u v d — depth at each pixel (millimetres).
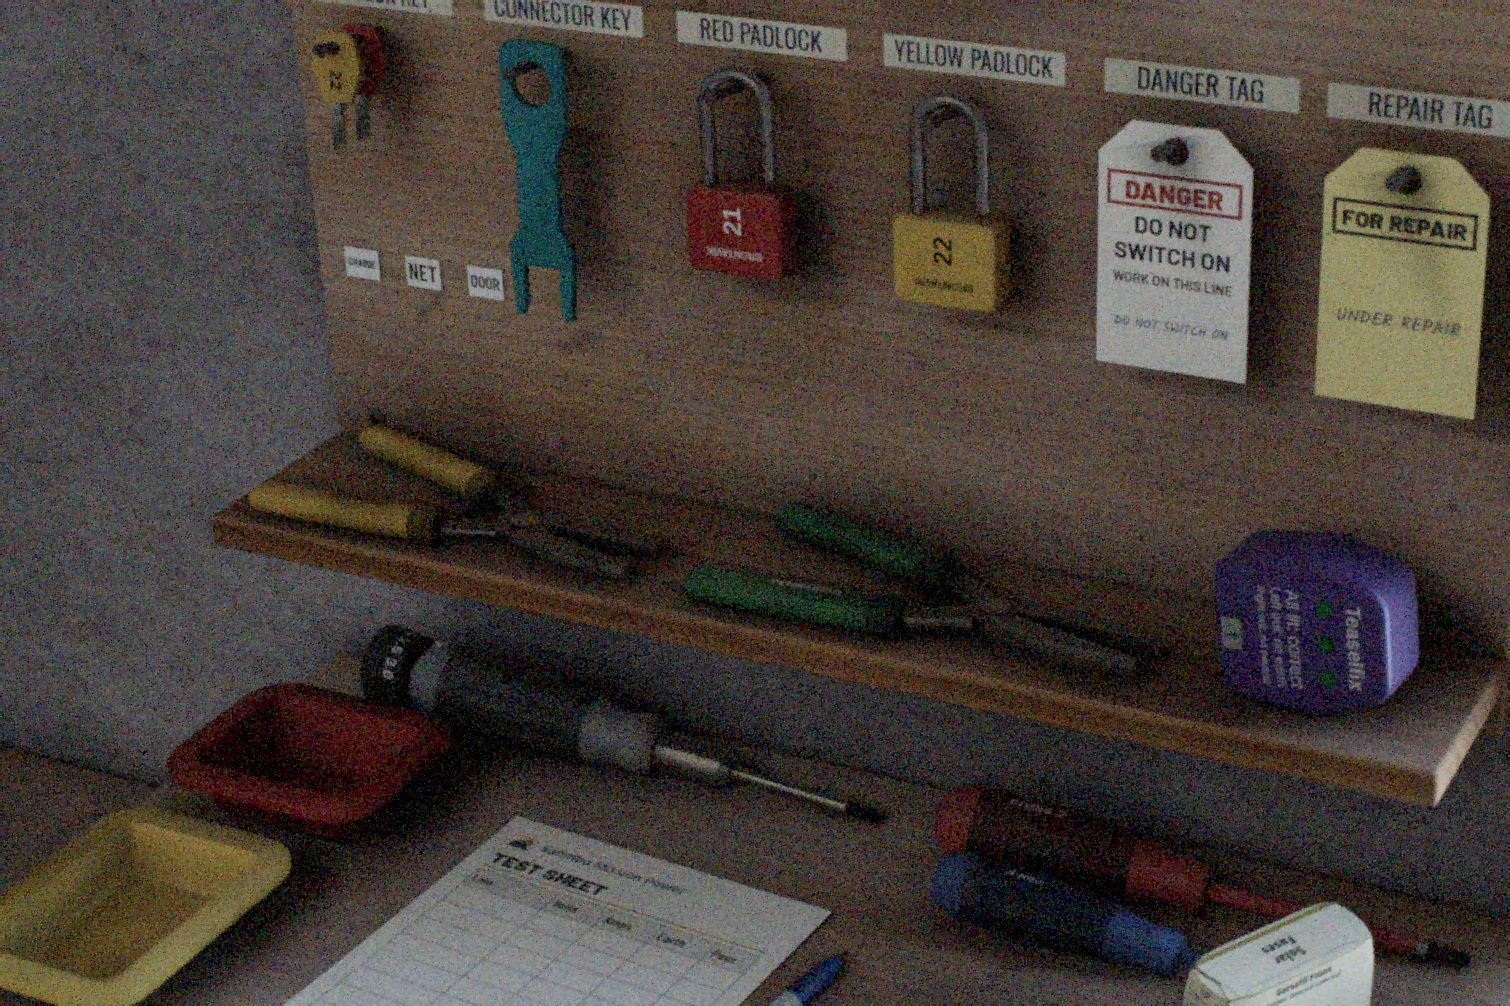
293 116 1227
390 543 1156
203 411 1319
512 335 1192
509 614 1283
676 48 1100
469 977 1095
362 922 1131
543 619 1275
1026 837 1124
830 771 1220
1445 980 1069
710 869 1156
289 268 1262
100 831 1157
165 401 1328
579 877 1152
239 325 1289
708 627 1089
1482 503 1022
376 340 1226
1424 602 1048
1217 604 1009
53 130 1292
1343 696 994
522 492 1194
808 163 1094
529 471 1212
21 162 1309
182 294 1296
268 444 1309
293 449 1304
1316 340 1026
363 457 1231
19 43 1281
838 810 1185
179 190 1272
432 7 1144
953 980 1082
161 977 1069
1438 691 1019
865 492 1142
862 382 1122
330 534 1166
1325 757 987
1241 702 1017
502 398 1208
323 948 1116
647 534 1155
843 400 1129
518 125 1115
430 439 1235
